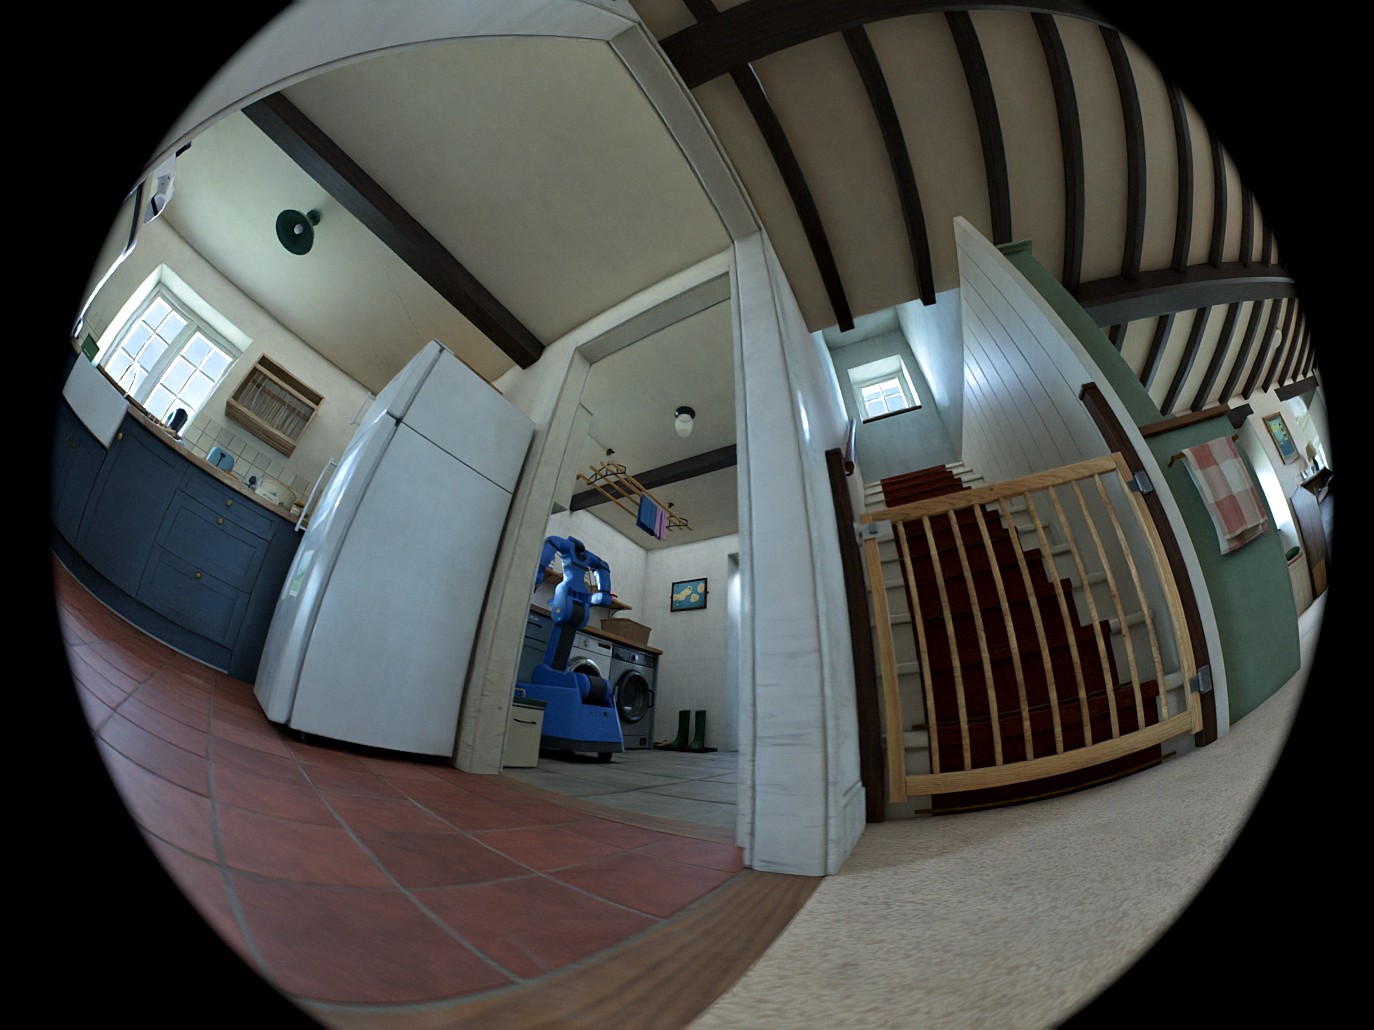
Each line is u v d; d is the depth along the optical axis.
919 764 0.754
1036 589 1.072
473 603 1.288
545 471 1.657
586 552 2.749
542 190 1.511
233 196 1.045
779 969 0.213
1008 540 1.546
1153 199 0.924
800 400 0.936
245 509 1.369
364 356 2.313
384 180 1.330
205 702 0.545
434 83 0.984
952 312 2.084
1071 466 0.810
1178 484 0.652
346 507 0.963
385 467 1.099
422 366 1.274
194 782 0.197
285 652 0.716
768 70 1.049
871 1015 0.126
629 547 4.594
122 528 0.703
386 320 2.077
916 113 1.094
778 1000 0.166
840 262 1.781
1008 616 0.764
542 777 1.196
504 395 2.275
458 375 1.416
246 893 0.099
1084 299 1.482
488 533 1.414
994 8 0.479
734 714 3.603
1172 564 0.565
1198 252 0.980
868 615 0.955
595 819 0.753
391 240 1.515
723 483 3.570
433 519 1.223
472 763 1.039
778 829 0.504
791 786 0.531
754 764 0.582
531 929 0.257
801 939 0.265
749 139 1.314
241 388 1.611
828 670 0.599
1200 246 0.938
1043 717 0.637
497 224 1.639
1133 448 0.721
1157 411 0.762
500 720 1.178
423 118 1.115
